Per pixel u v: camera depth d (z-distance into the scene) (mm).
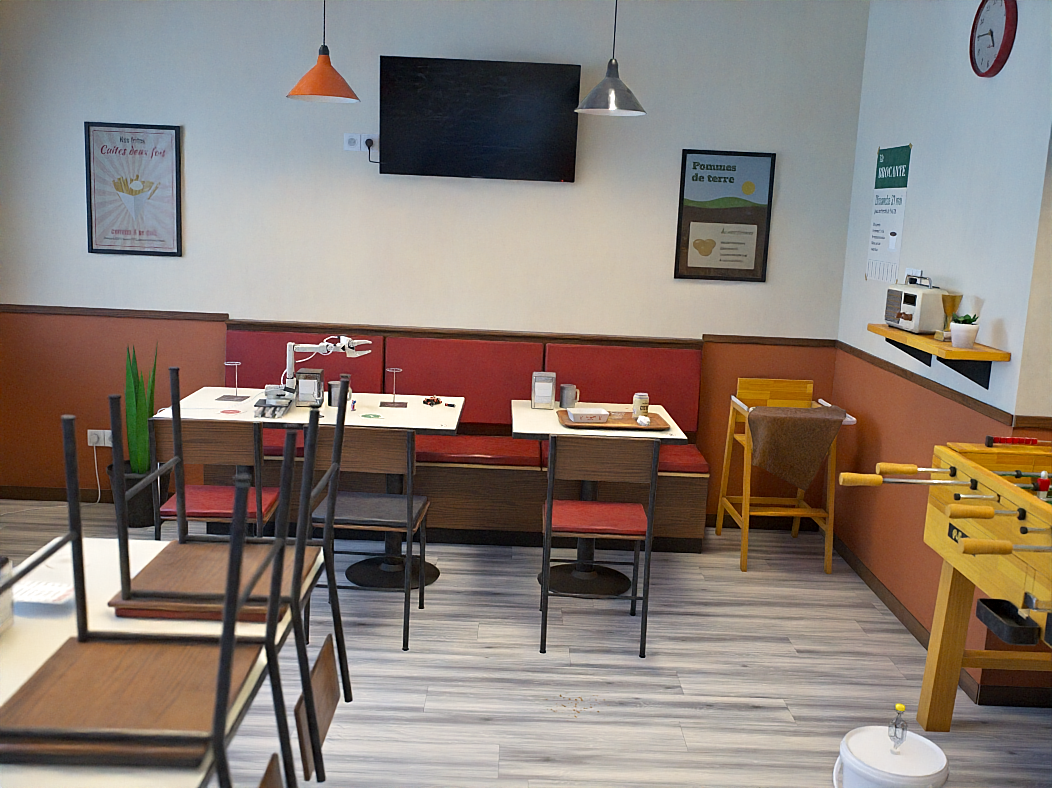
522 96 5035
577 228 5257
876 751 2835
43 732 1613
